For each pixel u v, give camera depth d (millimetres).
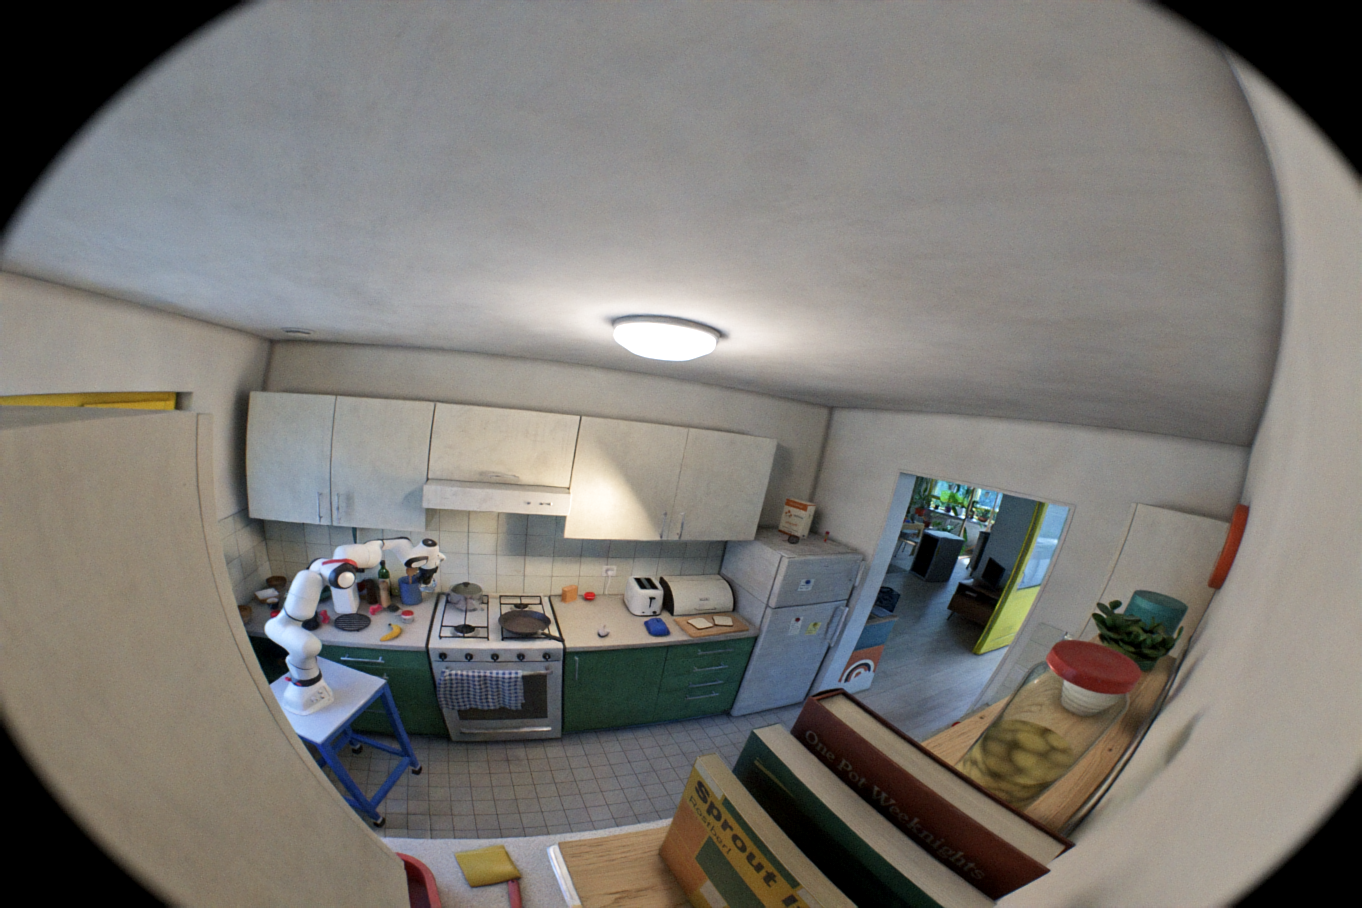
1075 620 1240
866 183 281
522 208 393
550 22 95
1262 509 283
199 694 105
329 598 1642
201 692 107
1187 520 648
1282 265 108
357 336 1387
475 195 349
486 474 1695
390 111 163
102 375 429
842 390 1828
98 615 55
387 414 1498
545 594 2289
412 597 1819
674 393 2310
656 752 1930
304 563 1692
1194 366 416
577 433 1875
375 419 1481
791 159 263
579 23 99
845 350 1024
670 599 2304
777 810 157
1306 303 87
